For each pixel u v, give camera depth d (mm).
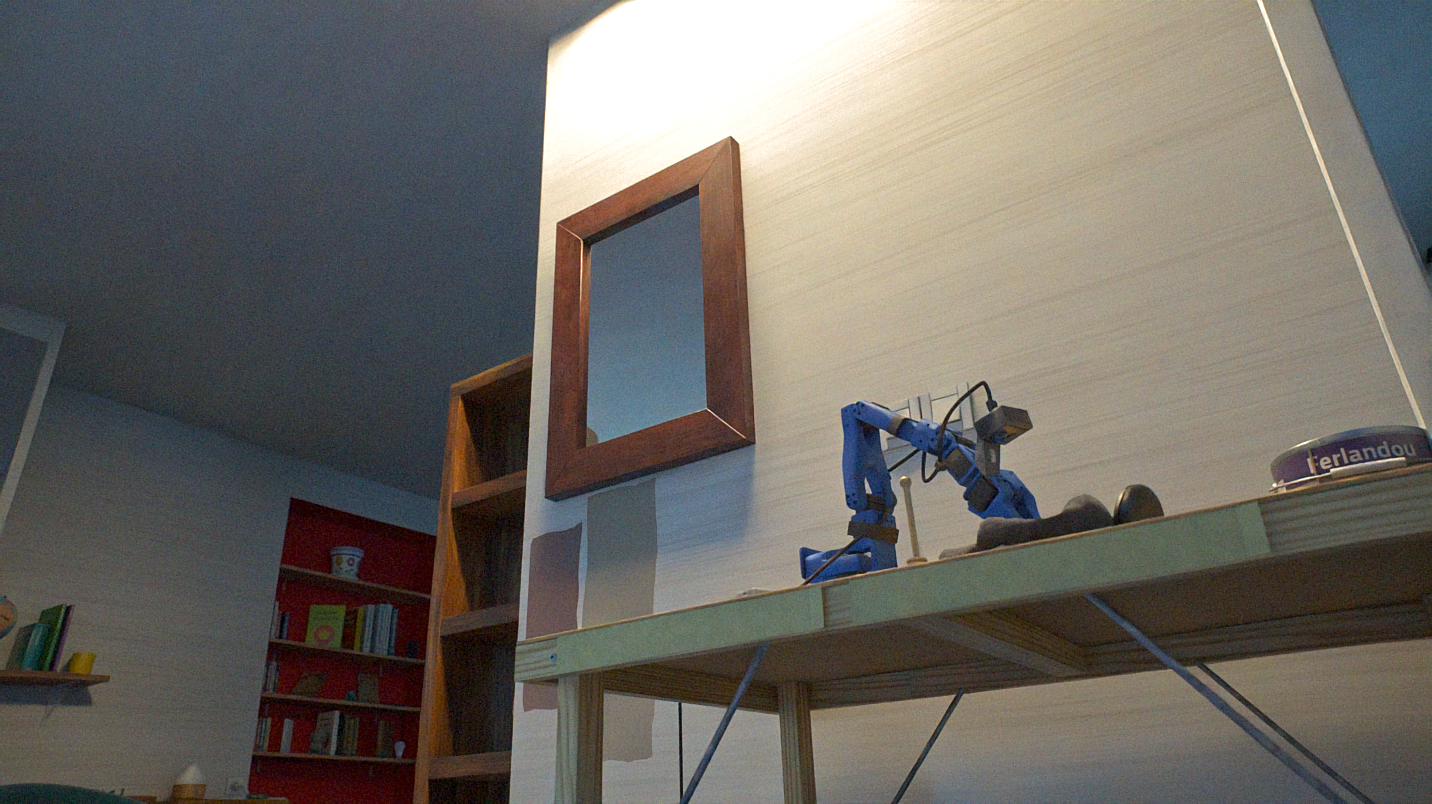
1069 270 1438
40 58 2541
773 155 1890
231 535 4791
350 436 4981
